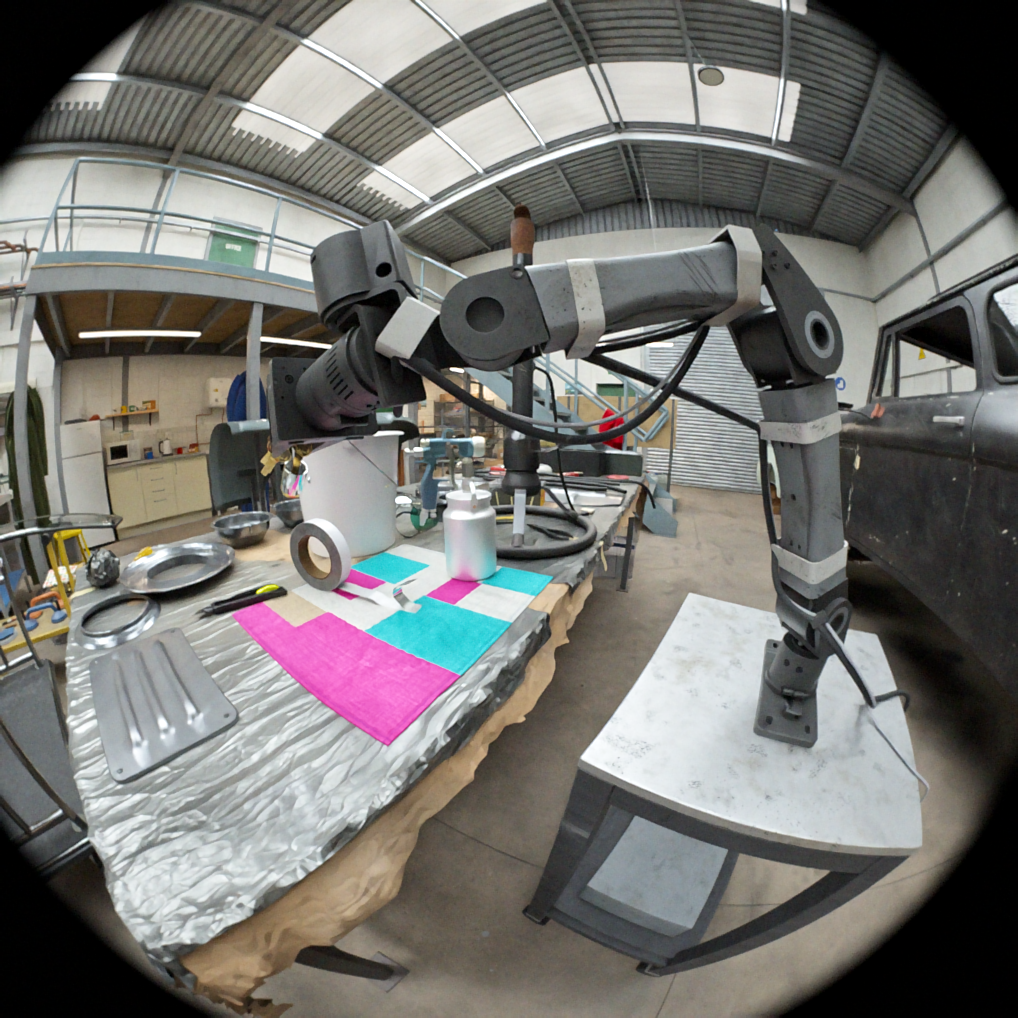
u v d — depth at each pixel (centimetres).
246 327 326.6
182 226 260.2
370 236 19.0
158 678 25.6
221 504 179.8
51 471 184.3
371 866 15.9
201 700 25.1
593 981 20.3
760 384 23.8
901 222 165.9
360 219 528.4
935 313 48.5
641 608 196.4
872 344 372.8
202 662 31.5
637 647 158.1
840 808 10.7
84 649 23.8
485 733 32.8
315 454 63.3
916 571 67.8
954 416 45.5
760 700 26.1
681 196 487.9
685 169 396.7
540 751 100.2
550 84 260.5
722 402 566.8
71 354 183.3
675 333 24.1
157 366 303.9
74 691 16.5
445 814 74.6
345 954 17.3
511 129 359.2
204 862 9.1
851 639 31.6
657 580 233.5
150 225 218.9
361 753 24.5
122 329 186.9
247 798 16.6
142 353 278.4
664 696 31.1
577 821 25.9
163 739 18.1
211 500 397.5
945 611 45.6
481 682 35.5
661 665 36.3
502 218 632.8
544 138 382.8
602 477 188.2
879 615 134.0
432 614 49.9
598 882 35.1
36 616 60.7
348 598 53.1
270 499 480.1
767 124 195.6
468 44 179.2
